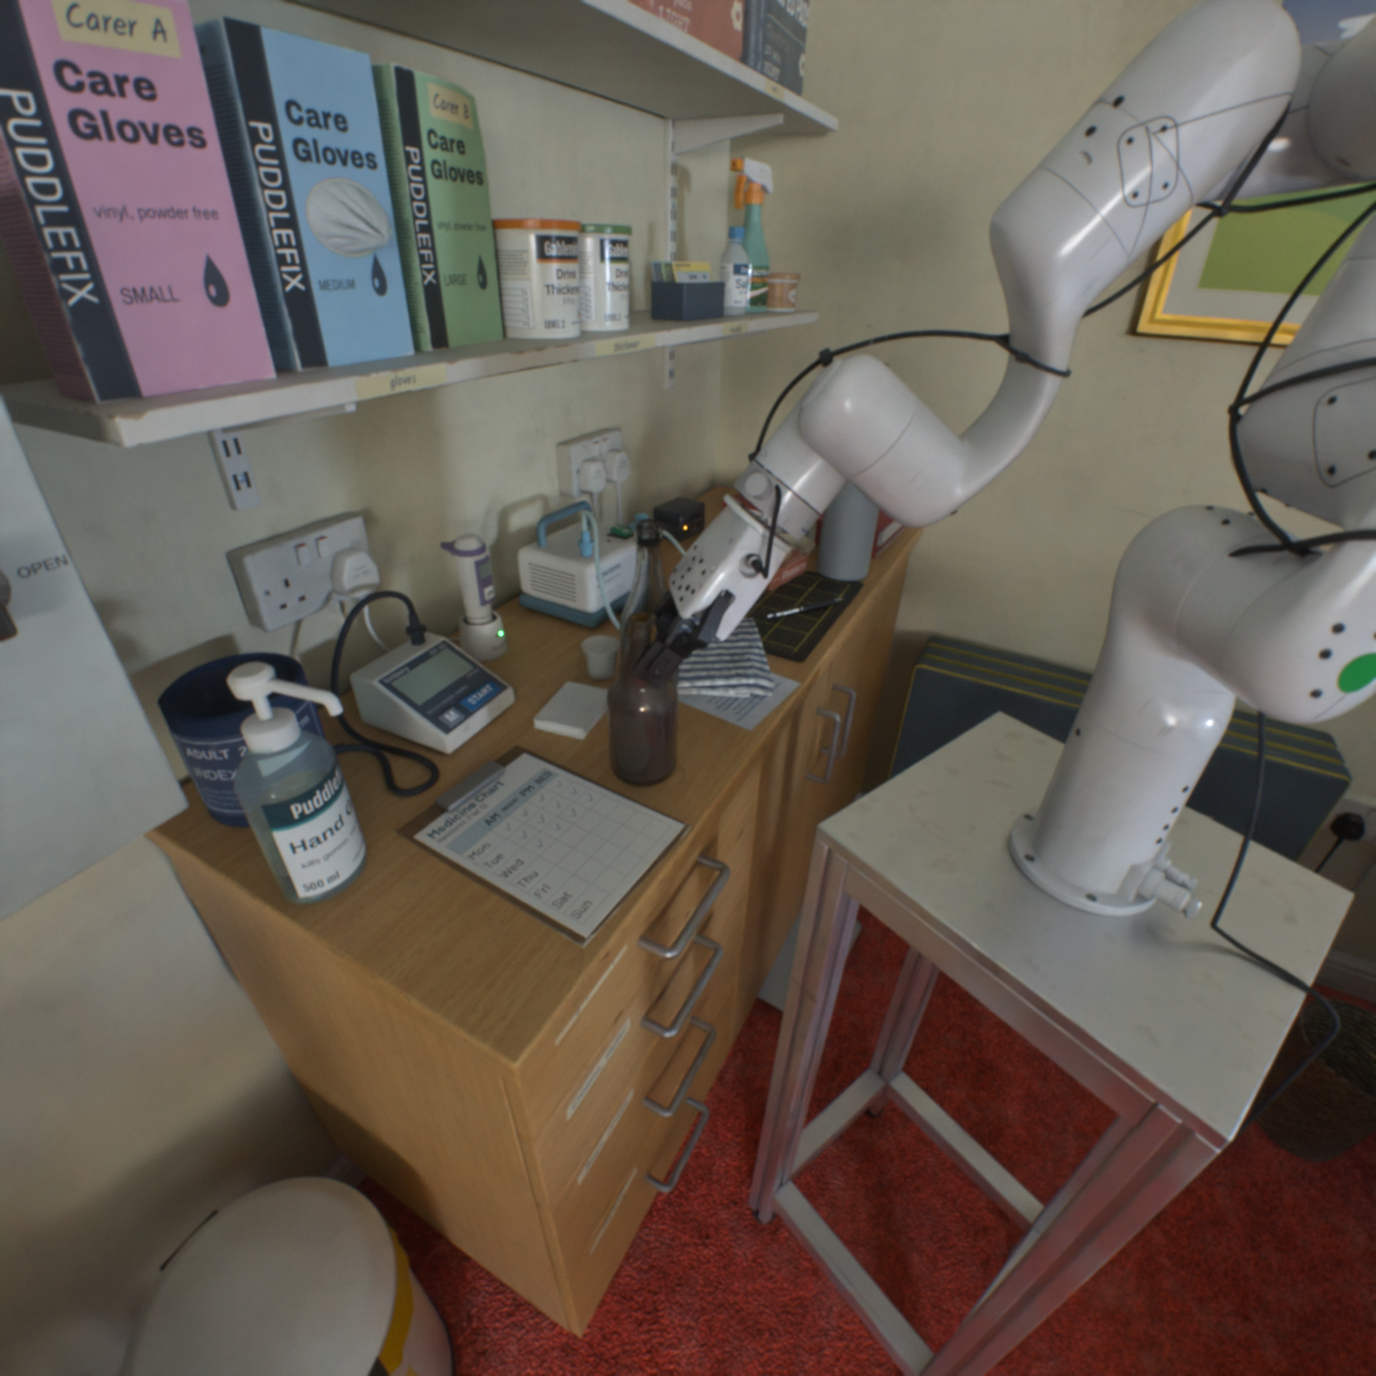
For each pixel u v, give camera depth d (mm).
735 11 837
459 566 834
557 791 674
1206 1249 1039
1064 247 381
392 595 746
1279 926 533
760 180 1085
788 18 967
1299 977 493
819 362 539
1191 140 344
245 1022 839
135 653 619
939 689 1393
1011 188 1102
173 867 706
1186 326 1061
